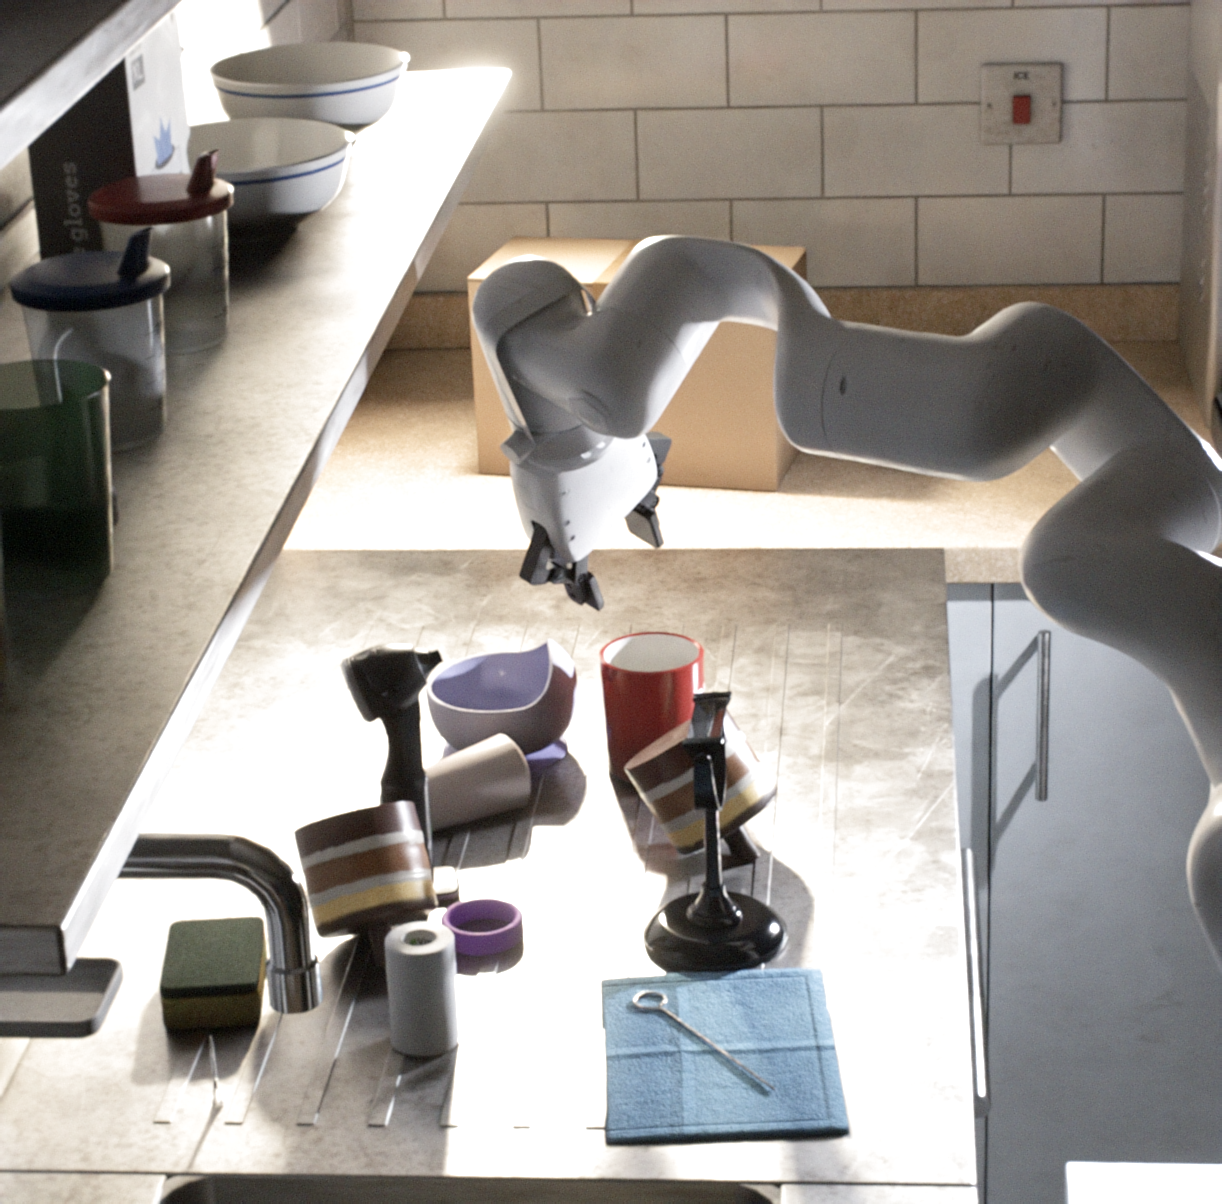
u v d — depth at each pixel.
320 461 1.628
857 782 2.254
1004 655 2.753
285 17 2.856
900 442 1.797
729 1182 1.767
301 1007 1.468
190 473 1.578
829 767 2.277
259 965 1.965
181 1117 1.854
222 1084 1.888
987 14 3.120
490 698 2.365
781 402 1.838
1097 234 3.200
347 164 2.186
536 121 3.203
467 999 1.975
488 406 2.884
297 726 2.386
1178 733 2.769
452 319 3.280
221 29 2.600
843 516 2.774
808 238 3.228
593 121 3.198
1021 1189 2.973
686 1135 1.809
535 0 3.153
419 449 2.991
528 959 2.022
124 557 1.468
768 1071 1.873
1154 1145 2.941
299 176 1.956
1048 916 2.853
